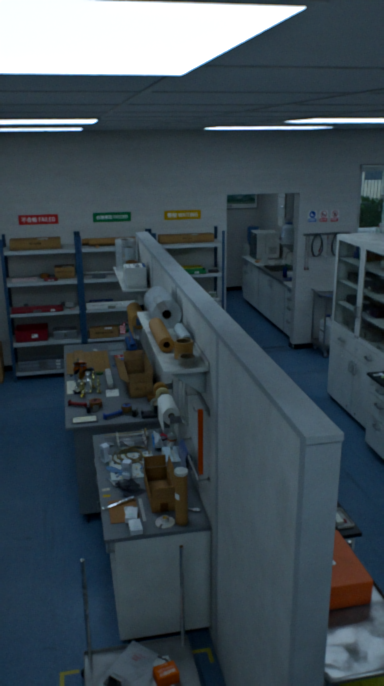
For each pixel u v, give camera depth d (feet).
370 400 19.130
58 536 15.608
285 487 7.122
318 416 6.772
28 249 24.390
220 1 1.631
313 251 27.891
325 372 26.335
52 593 13.652
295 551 6.922
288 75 4.075
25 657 11.976
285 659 7.609
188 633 12.516
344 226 27.809
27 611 13.140
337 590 9.115
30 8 1.700
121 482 13.012
